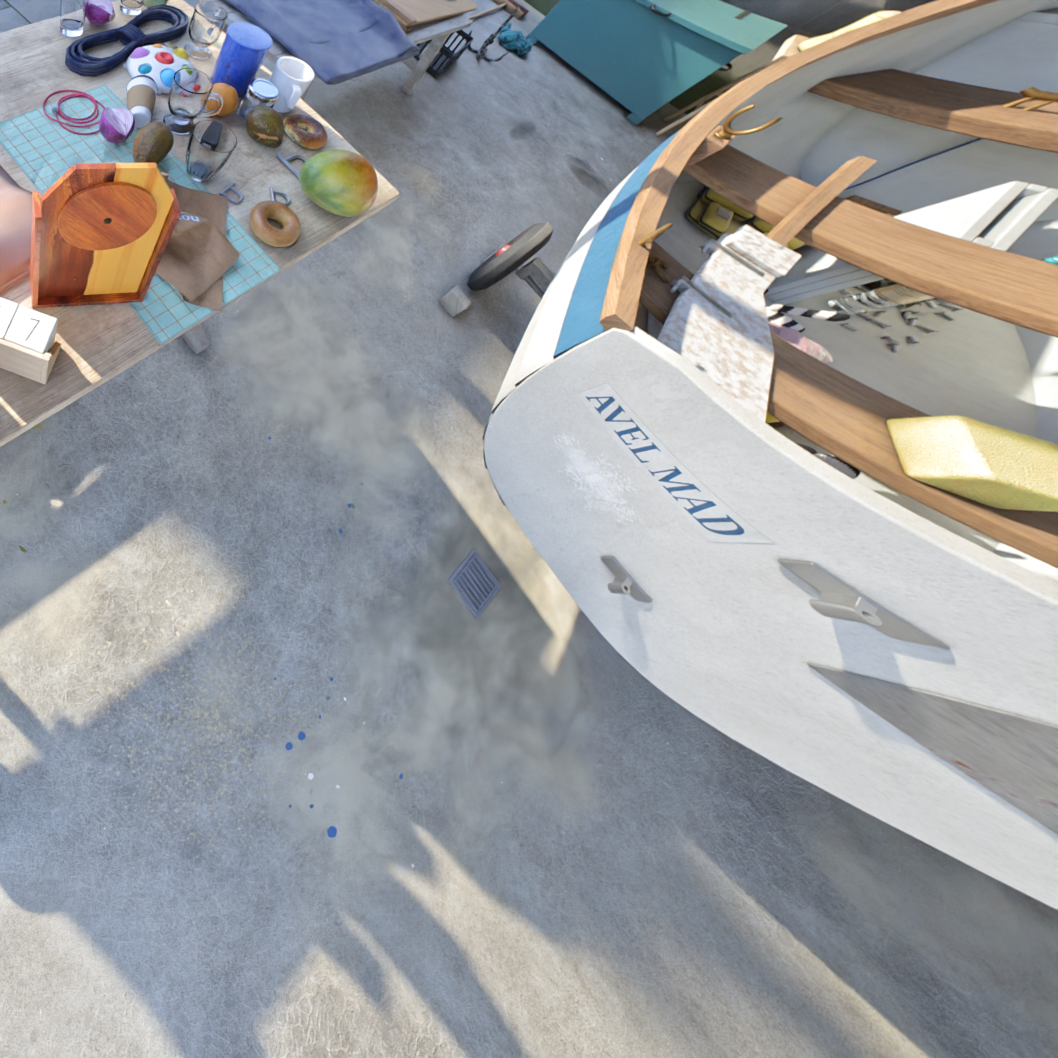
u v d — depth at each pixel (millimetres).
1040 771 643
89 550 1381
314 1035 966
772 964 1133
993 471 809
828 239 1148
